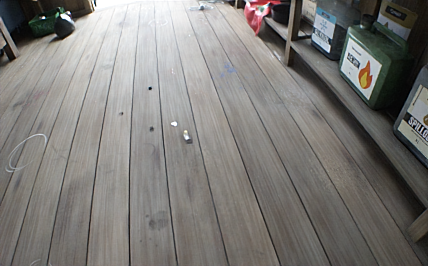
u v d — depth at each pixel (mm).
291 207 743
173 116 1054
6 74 1494
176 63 1368
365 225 680
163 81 1247
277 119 1017
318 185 790
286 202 756
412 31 904
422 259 591
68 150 942
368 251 627
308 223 703
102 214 745
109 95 1193
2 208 754
